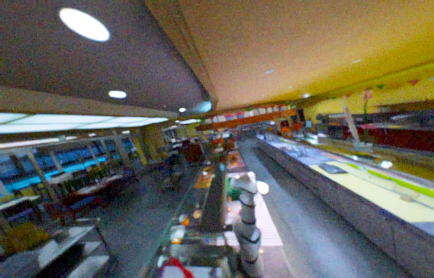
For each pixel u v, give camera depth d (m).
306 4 0.416
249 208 0.582
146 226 1.718
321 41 0.682
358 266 0.918
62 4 0.475
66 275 0.945
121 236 1.622
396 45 0.958
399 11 0.545
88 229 1.157
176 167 3.083
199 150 5.161
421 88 2.314
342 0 0.427
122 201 2.543
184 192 2.446
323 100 4.624
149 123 4.287
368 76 2.311
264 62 0.821
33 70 0.809
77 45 0.676
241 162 2.177
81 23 0.558
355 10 0.488
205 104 3.417
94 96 1.425
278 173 2.511
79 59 0.786
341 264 0.946
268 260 0.655
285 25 0.500
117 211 2.215
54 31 0.574
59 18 0.519
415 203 0.803
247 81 1.187
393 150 2.585
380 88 2.883
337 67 1.281
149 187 2.982
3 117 1.156
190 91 1.927
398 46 0.989
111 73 1.013
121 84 1.246
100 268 1.126
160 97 1.952
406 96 2.532
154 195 2.547
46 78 0.920
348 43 0.769
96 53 0.761
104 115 1.785
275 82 1.435
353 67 1.407
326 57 0.939
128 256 1.328
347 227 1.210
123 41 0.707
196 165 4.002
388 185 0.999
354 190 1.013
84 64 0.842
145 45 0.770
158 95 1.830
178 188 2.659
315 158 1.750
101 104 1.650
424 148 2.191
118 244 1.505
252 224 0.564
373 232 0.964
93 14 0.531
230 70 0.850
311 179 1.603
